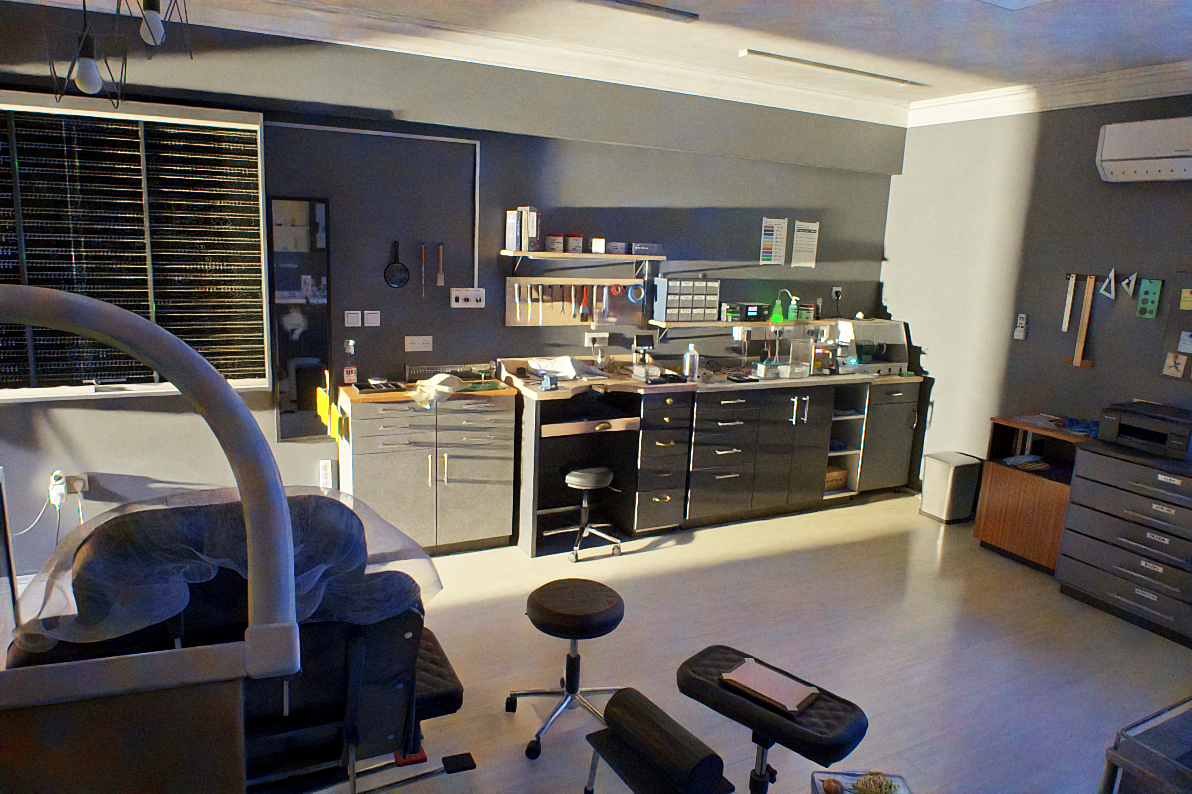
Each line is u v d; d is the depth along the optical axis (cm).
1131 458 357.0
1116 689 308.3
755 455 470.9
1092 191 427.6
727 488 466.0
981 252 492.7
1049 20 322.2
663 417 435.8
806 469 492.7
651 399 429.7
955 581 407.2
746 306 496.7
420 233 410.6
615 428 423.6
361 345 408.2
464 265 425.0
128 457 368.1
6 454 344.9
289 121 371.4
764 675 174.6
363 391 381.3
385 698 154.6
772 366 522.4
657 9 333.9
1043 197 453.5
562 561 412.5
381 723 160.7
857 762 259.1
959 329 510.5
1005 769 257.6
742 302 515.6
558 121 423.1
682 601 372.3
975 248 496.4
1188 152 366.1
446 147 407.9
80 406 354.8
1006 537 435.9
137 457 369.9
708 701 171.3
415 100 387.0
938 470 494.2
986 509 446.7
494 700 286.0
